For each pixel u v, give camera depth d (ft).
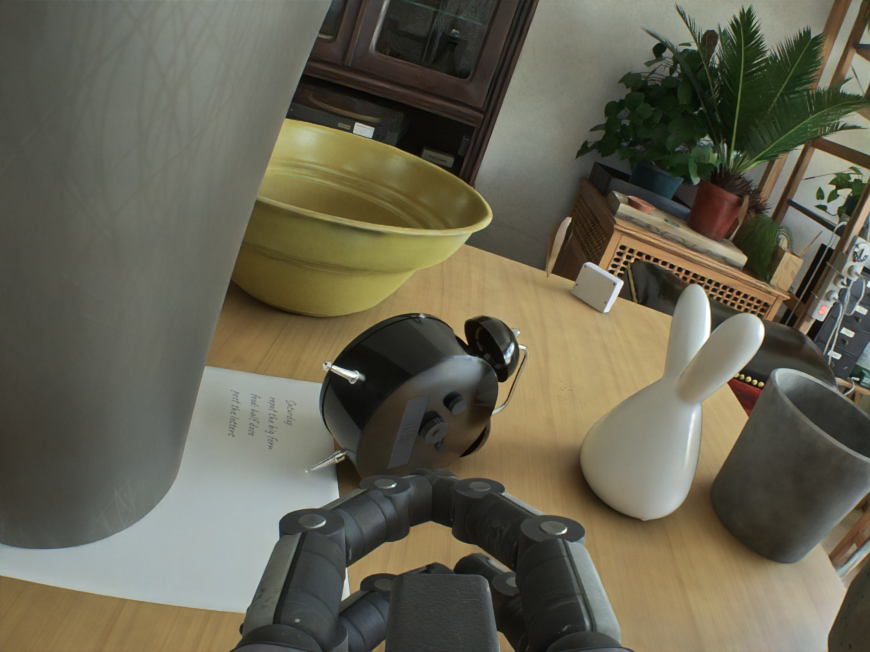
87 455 0.760
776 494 1.349
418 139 7.004
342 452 1.194
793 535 1.348
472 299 2.292
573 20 6.297
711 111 5.546
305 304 1.667
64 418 0.696
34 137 0.481
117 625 0.766
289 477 1.185
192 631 0.812
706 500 1.577
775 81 4.502
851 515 6.566
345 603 0.563
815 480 1.269
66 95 0.479
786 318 6.295
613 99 6.681
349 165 2.226
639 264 4.104
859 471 1.211
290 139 2.141
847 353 5.722
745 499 1.431
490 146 7.057
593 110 6.763
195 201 0.695
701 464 1.746
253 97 0.692
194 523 0.997
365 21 5.235
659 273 3.814
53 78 0.460
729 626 1.151
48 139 0.492
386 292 1.769
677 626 1.121
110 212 0.592
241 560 0.966
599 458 1.402
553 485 1.440
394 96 5.566
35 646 0.675
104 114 0.521
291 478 1.185
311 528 0.476
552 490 1.422
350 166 2.226
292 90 0.814
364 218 2.180
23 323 0.586
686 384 1.300
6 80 0.432
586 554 0.452
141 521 0.954
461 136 6.956
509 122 6.908
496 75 5.454
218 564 0.940
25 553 0.794
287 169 2.129
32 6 0.408
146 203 0.626
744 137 5.115
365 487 0.575
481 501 0.557
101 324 0.665
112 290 0.652
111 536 0.901
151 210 0.638
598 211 6.031
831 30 5.597
